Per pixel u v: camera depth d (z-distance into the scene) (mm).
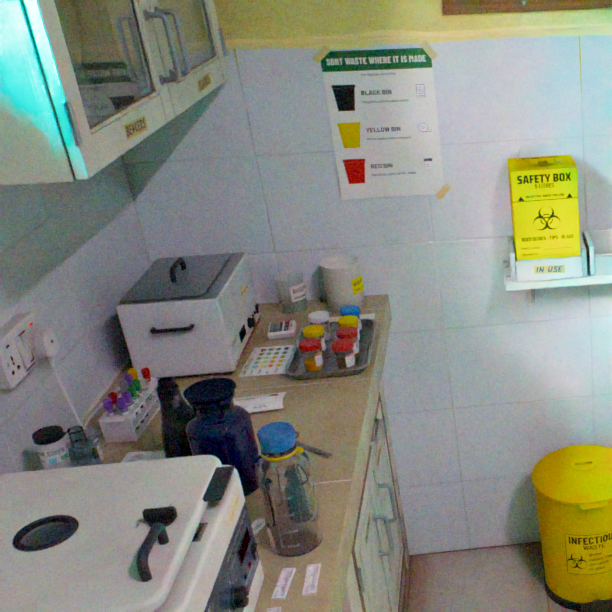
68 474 1265
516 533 2856
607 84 2280
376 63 2182
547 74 2249
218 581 1169
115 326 2079
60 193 1868
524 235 2266
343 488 1619
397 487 2679
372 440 2270
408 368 2553
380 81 2202
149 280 2038
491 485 2764
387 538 2380
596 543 2478
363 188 2309
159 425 1841
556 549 2519
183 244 2315
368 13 2144
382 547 2278
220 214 2294
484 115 2273
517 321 2534
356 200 2324
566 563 2523
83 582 1057
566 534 2470
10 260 1651
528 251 2286
